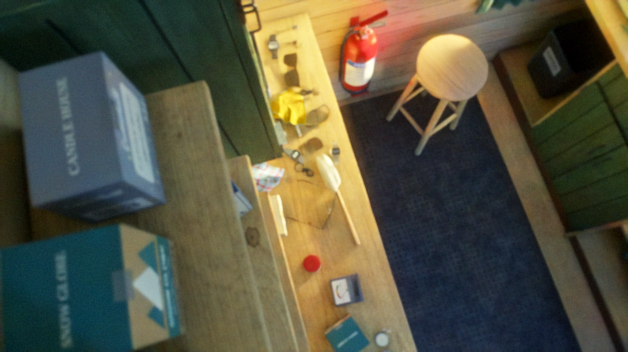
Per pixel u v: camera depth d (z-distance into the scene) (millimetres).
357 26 1797
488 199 2339
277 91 1532
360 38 1701
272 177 1422
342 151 1472
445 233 2290
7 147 442
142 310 325
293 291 963
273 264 704
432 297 2203
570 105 1951
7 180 428
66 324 300
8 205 419
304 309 1334
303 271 1365
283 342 672
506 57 2442
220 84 657
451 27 2048
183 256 431
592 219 2017
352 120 2464
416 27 1957
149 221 441
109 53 514
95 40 485
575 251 2252
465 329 2160
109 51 510
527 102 2367
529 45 2463
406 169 2385
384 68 2264
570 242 2275
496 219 2309
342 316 1329
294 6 1571
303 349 930
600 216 1955
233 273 427
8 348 296
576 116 1931
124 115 394
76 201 363
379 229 2298
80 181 349
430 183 2364
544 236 2287
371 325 1321
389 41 2010
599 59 2184
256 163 1061
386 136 2438
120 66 544
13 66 485
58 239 317
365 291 1348
